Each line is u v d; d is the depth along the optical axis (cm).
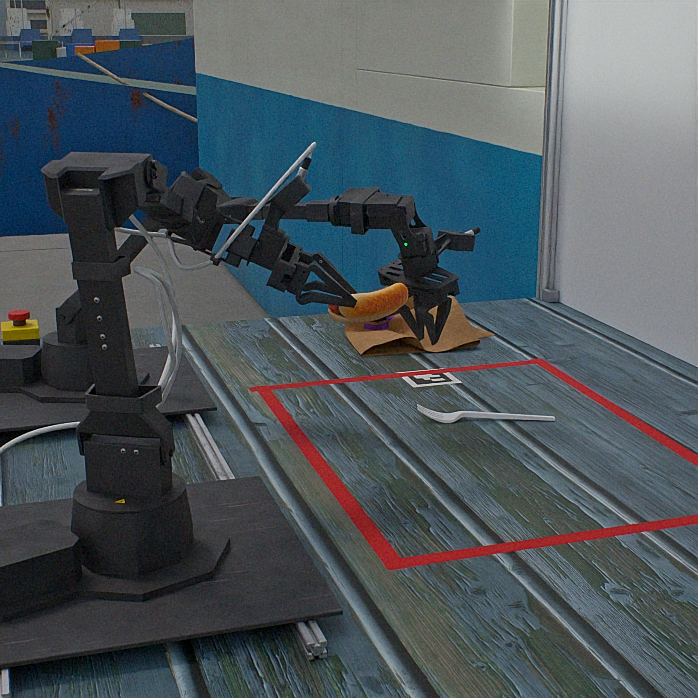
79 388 183.7
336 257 469.4
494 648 113.8
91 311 115.7
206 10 730.5
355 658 112.0
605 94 230.1
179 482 127.4
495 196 306.2
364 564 131.6
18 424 170.4
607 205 233.0
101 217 110.2
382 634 116.4
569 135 245.8
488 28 302.0
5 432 174.7
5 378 186.2
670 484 154.4
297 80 510.3
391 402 188.4
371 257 421.5
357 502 148.7
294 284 141.3
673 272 212.1
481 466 160.9
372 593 124.9
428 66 347.9
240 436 172.8
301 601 117.7
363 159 421.5
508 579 128.0
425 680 108.2
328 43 455.6
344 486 153.9
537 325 236.8
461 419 180.2
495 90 300.7
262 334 230.2
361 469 159.9
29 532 121.4
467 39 316.5
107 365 118.5
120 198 111.1
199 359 213.0
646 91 215.7
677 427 176.4
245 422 179.0
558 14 241.6
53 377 184.1
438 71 340.0
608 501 148.9
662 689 106.7
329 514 145.1
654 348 219.7
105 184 109.3
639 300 224.3
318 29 468.7
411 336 223.4
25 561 115.2
